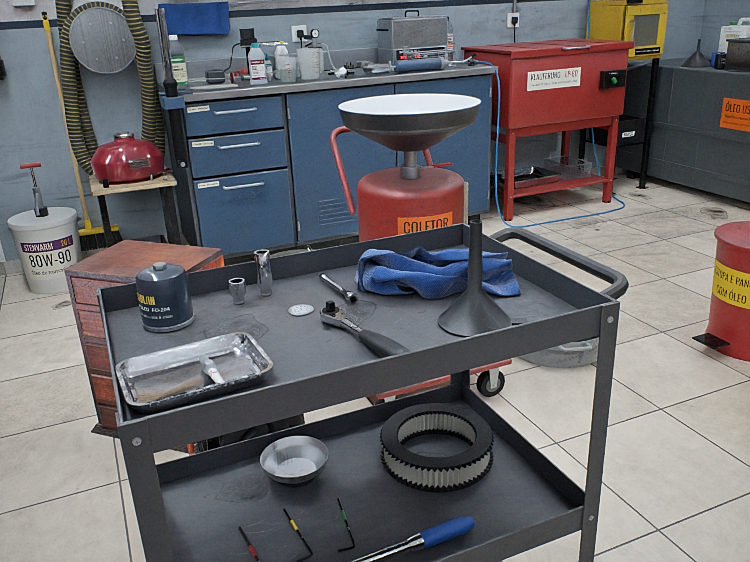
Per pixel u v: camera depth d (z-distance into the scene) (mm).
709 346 2462
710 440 2054
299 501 1167
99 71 3305
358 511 1138
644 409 2220
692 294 3027
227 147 3234
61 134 3519
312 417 2259
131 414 809
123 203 3752
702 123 4229
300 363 906
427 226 2043
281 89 3266
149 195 3793
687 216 4049
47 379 2571
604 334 954
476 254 948
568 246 3662
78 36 3222
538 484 1181
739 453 1991
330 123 3438
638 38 4453
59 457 2115
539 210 4287
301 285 1155
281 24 3767
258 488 1203
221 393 835
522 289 1100
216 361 917
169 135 3610
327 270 1215
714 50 4859
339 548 1063
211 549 1073
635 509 1797
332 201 3580
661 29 4251
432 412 1311
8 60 3321
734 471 1919
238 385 840
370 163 3597
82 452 2134
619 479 1909
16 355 2763
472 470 1181
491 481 1194
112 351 961
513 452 1266
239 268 1151
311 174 3488
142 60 3188
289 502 1166
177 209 3879
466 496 1161
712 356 2516
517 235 1254
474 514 1120
